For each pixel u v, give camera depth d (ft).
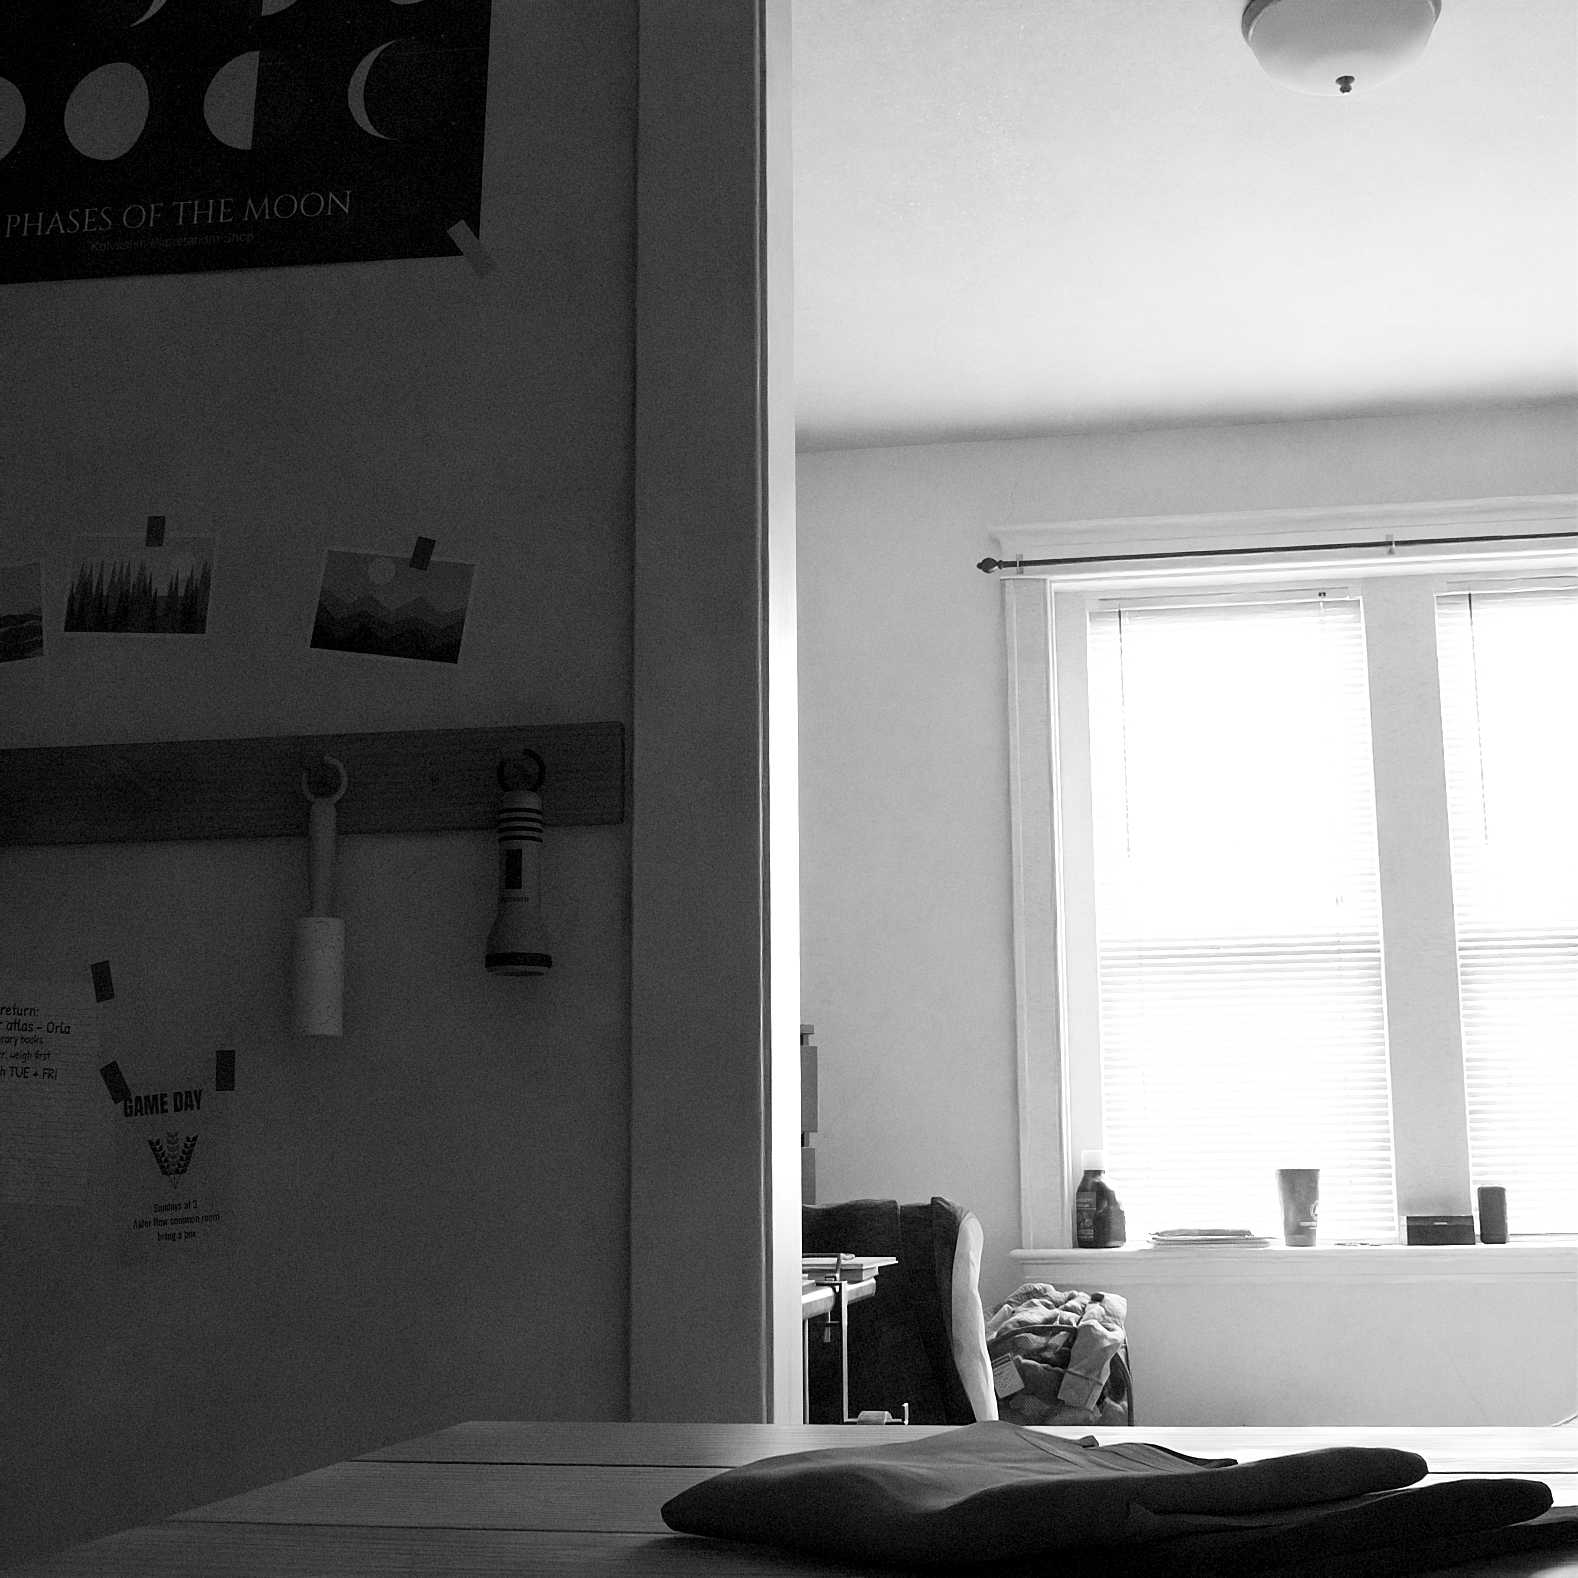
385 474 6.608
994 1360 15.277
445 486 6.567
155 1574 1.782
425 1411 6.065
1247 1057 17.180
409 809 6.335
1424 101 12.464
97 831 6.490
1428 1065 16.894
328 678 6.517
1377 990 17.113
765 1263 5.963
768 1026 6.088
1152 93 12.375
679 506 6.359
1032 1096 17.019
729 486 6.344
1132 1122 17.254
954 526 18.036
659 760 6.228
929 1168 17.113
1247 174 13.373
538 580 6.461
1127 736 17.807
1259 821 17.503
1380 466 17.526
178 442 6.748
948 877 17.509
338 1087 6.279
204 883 6.465
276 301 6.780
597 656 6.386
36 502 6.795
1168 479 17.803
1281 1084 17.120
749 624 6.257
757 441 6.360
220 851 6.475
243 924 6.420
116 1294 6.278
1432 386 16.932
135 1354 6.236
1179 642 17.888
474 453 6.571
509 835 6.099
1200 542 17.592
